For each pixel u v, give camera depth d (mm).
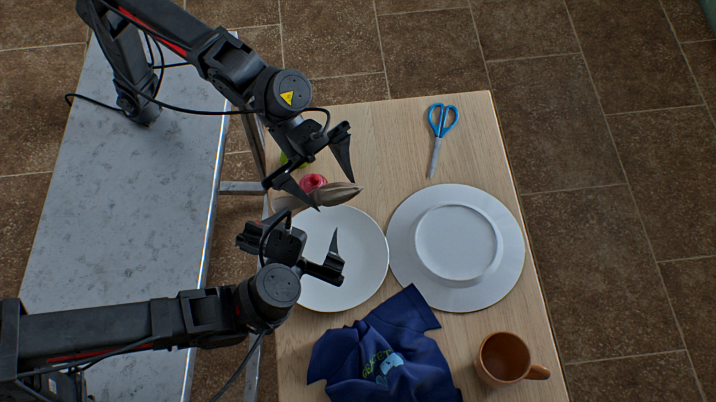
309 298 1117
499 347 1060
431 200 1207
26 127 2356
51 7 2626
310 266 896
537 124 2337
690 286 2047
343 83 2432
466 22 2565
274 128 928
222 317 779
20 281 2080
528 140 2306
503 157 1259
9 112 2388
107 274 1154
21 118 2374
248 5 2619
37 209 2200
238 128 2344
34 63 2493
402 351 1075
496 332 995
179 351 1089
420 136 1284
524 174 2242
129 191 1232
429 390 1046
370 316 1112
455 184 1229
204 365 1949
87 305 1128
